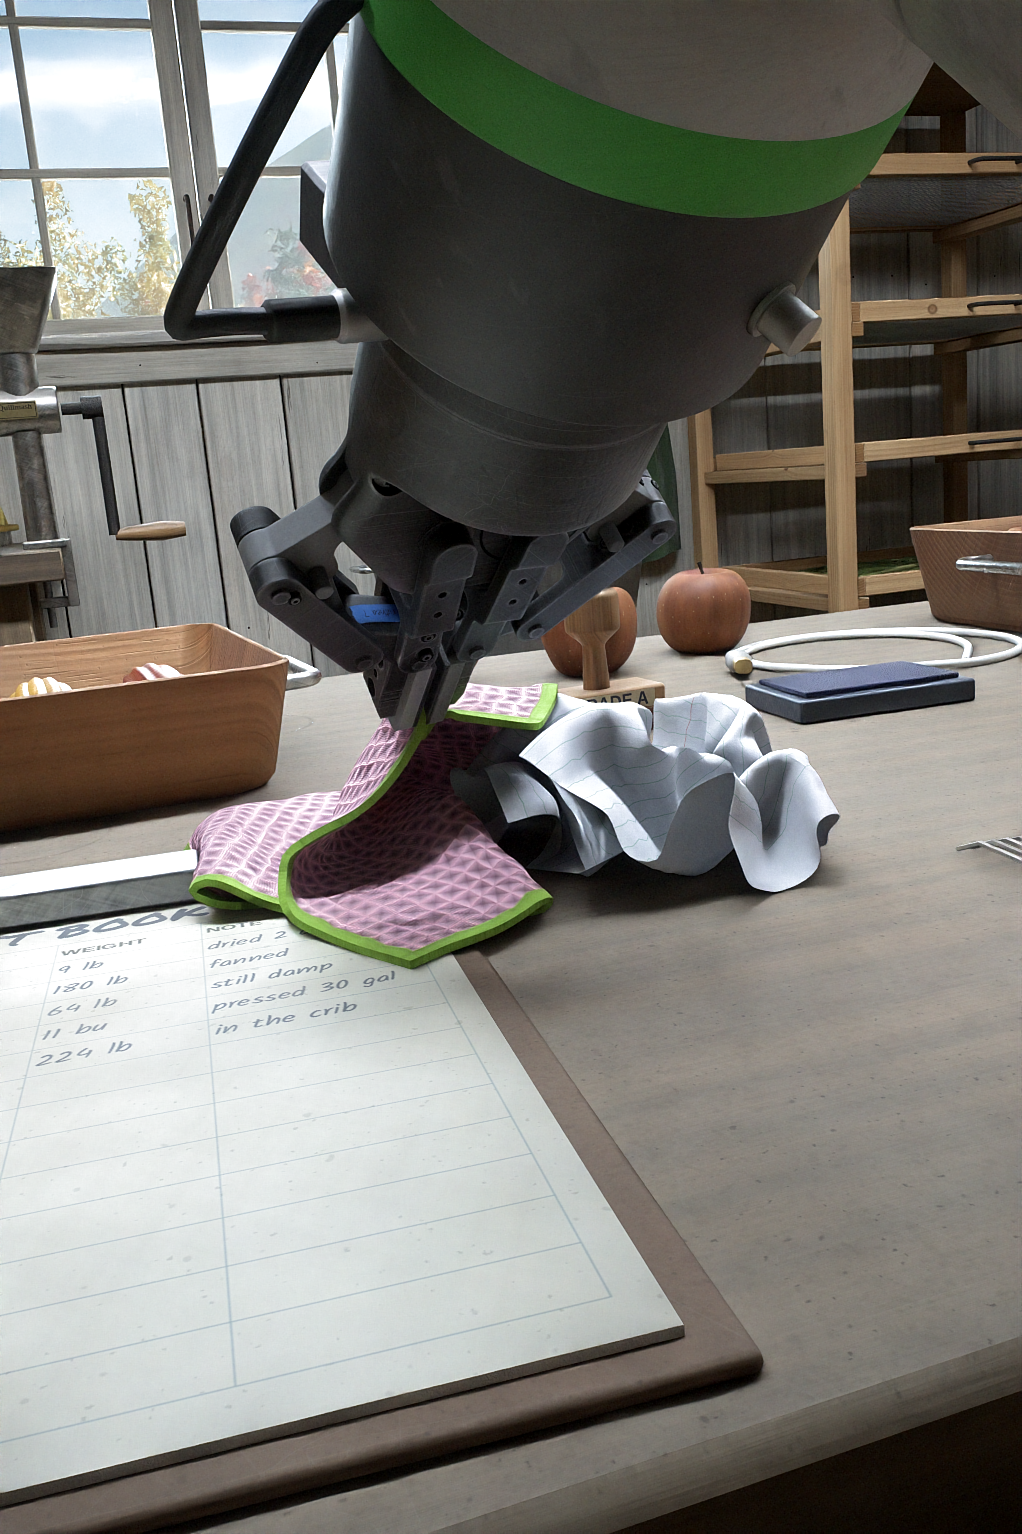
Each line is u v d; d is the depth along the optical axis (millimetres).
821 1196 239
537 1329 199
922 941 356
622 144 203
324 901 398
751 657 800
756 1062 294
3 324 1848
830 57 194
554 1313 203
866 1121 264
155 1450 181
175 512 2566
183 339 258
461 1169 247
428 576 335
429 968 350
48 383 2435
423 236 232
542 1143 254
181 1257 226
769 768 424
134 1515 173
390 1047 303
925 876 409
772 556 3008
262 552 326
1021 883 395
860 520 3059
